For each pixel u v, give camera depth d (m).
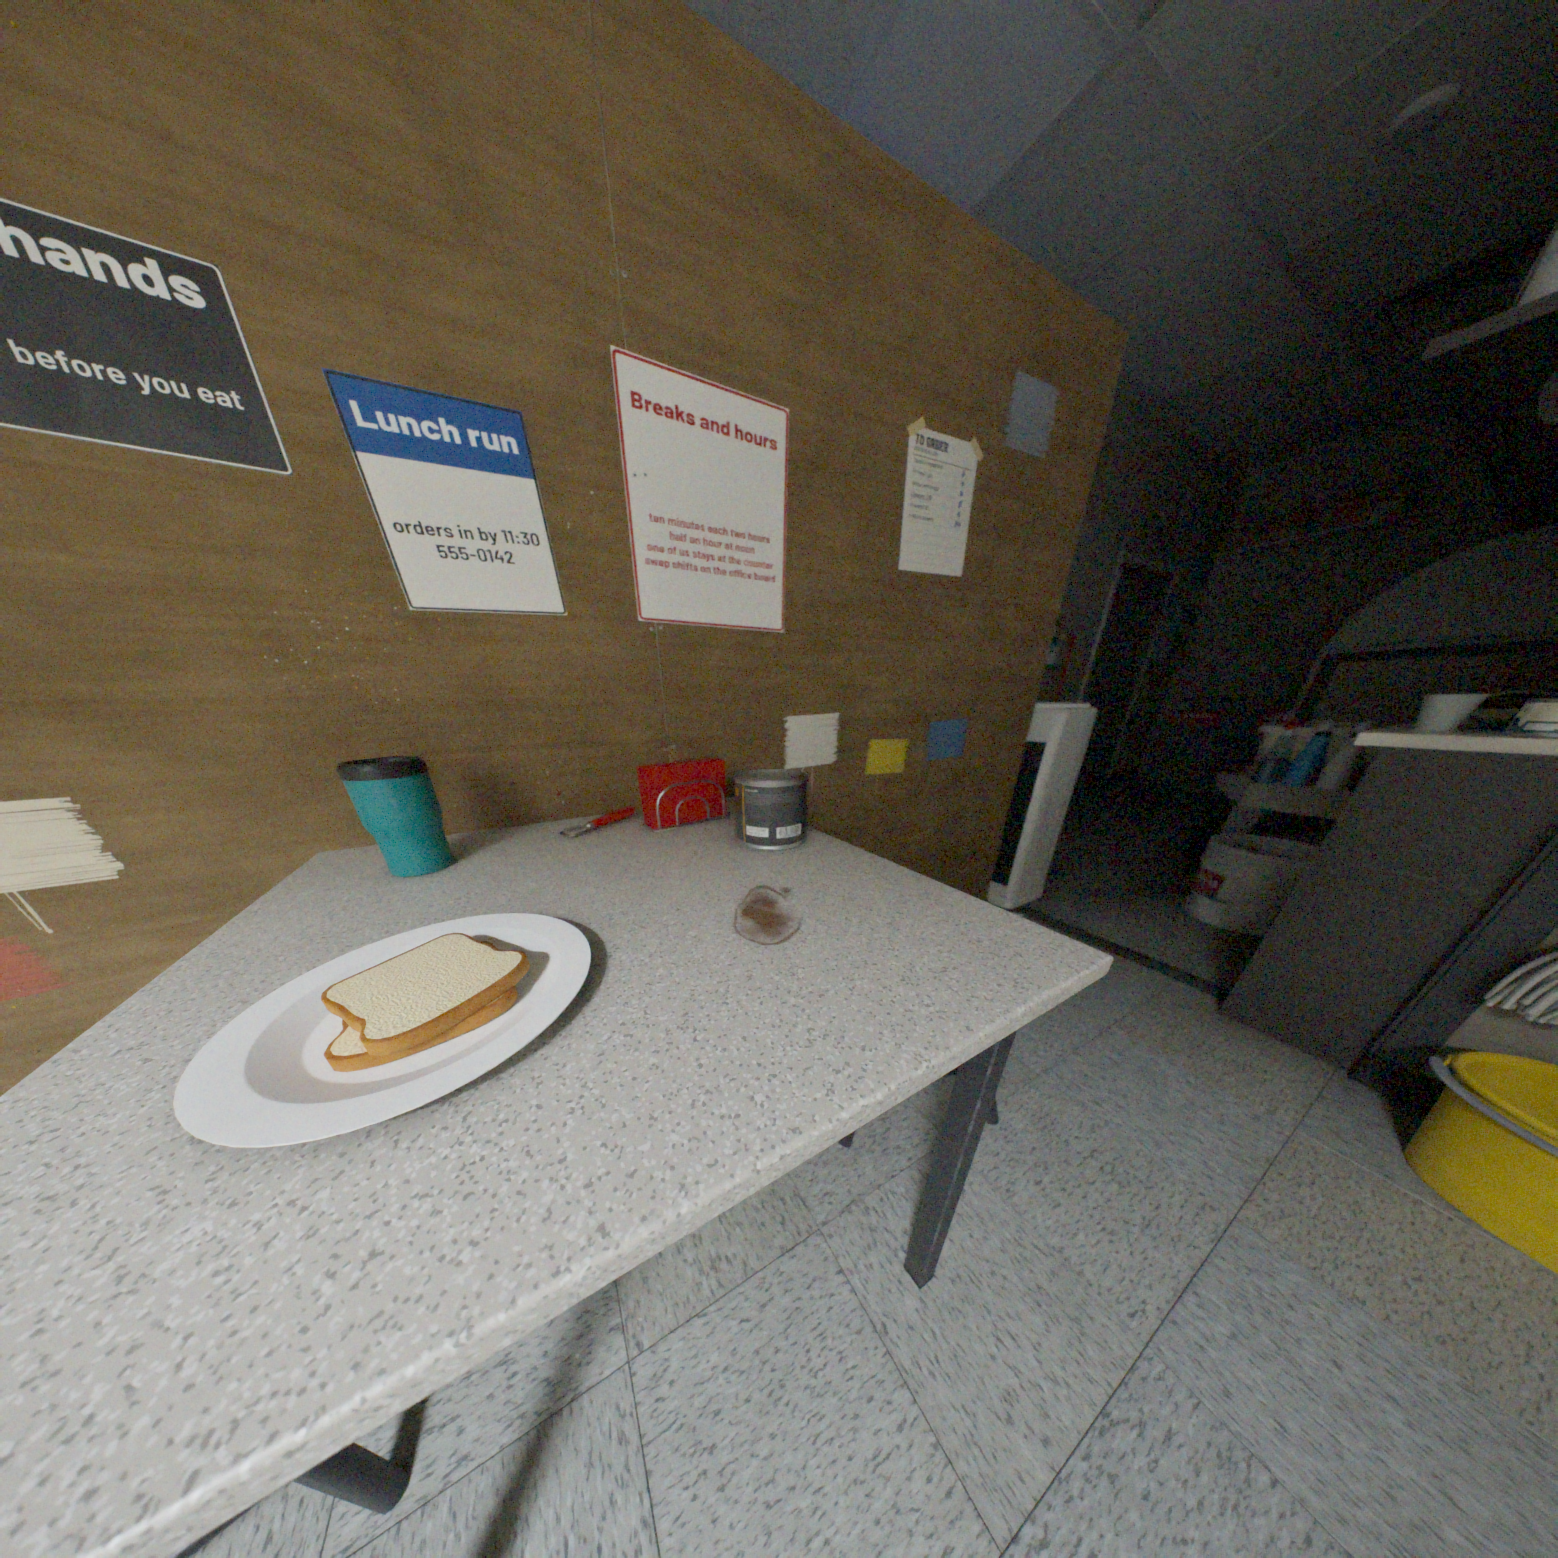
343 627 0.565
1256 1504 0.435
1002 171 1.304
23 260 0.385
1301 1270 0.610
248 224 0.429
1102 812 2.938
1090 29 1.027
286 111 0.417
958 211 0.725
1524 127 1.222
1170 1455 0.464
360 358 0.492
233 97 0.402
